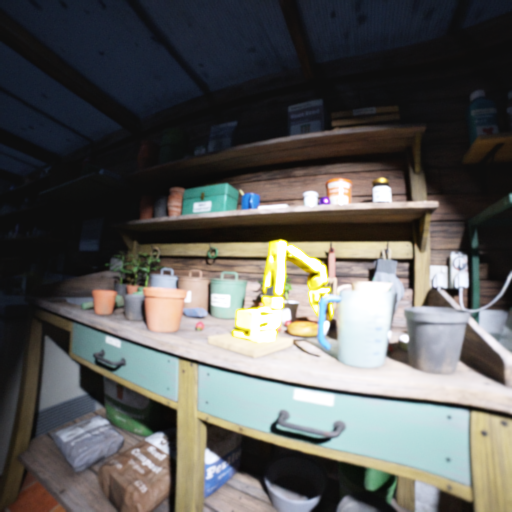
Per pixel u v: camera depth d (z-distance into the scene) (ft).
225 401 1.617
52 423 3.587
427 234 2.609
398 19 2.915
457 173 2.853
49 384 3.590
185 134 4.389
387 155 3.281
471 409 1.042
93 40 3.529
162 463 2.585
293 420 1.413
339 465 2.431
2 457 3.072
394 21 2.946
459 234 2.778
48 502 2.840
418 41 3.157
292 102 4.031
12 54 3.860
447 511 2.410
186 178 4.760
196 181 4.638
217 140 3.975
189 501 1.622
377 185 2.989
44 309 2.901
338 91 3.709
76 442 2.815
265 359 1.568
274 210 3.082
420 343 1.302
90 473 2.650
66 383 3.846
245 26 3.276
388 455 1.161
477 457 1.004
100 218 5.823
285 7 2.669
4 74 4.277
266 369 1.473
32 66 4.055
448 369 1.207
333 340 2.182
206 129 4.748
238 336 1.907
